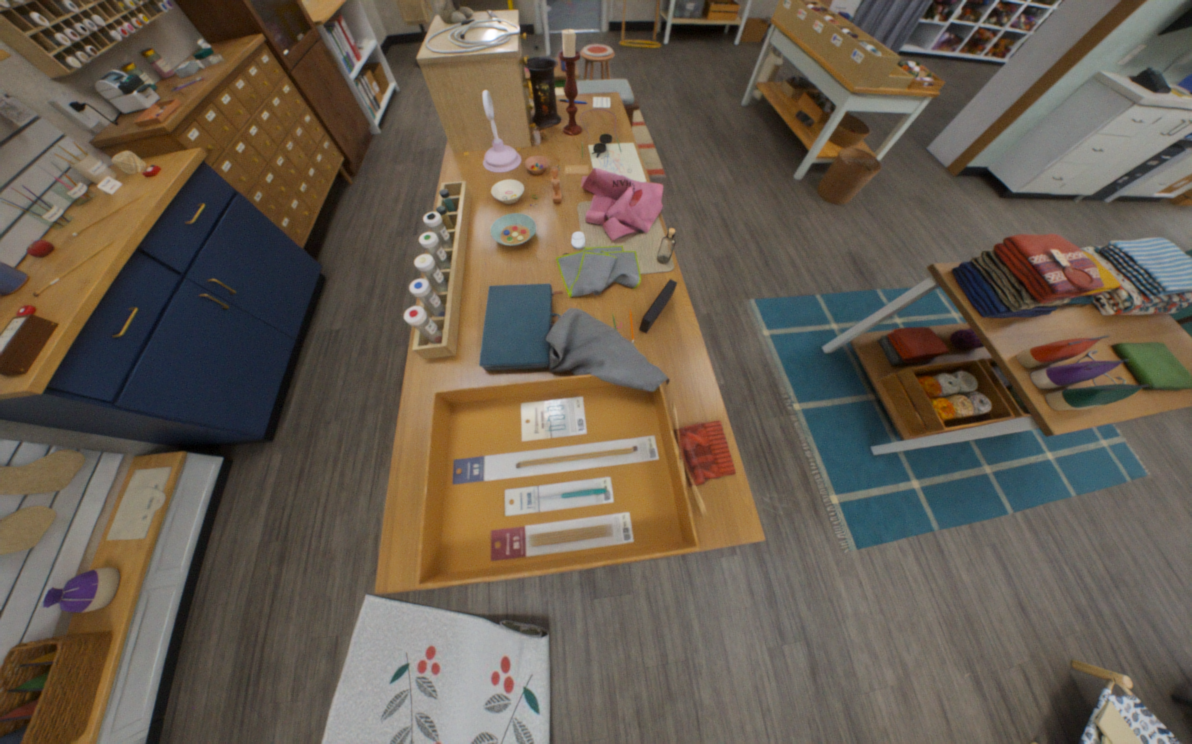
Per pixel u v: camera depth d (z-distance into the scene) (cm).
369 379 161.1
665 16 356.8
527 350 64.7
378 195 228.3
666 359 68.2
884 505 136.6
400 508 54.2
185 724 97.8
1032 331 97.3
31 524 81.9
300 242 177.6
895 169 256.9
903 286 195.9
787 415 155.7
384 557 50.7
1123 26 153.2
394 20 344.9
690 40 375.8
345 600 118.4
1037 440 150.3
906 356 142.7
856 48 175.2
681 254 203.7
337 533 129.0
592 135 107.7
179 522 114.1
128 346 90.8
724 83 320.1
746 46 372.6
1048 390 87.4
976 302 100.4
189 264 112.3
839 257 206.0
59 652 76.0
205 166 117.7
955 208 235.7
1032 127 215.7
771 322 180.3
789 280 195.6
